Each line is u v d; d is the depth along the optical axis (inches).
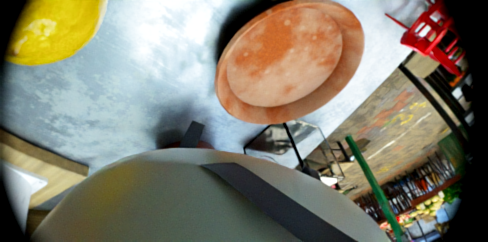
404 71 42.14
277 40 6.20
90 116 7.41
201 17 5.46
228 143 10.76
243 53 6.34
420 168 186.80
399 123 92.48
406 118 90.09
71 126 7.60
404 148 123.63
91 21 3.09
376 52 7.62
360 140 97.58
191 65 6.60
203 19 5.51
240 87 7.44
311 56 6.93
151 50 5.91
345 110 10.43
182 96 7.57
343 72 7.37
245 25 5.05
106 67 6.01
